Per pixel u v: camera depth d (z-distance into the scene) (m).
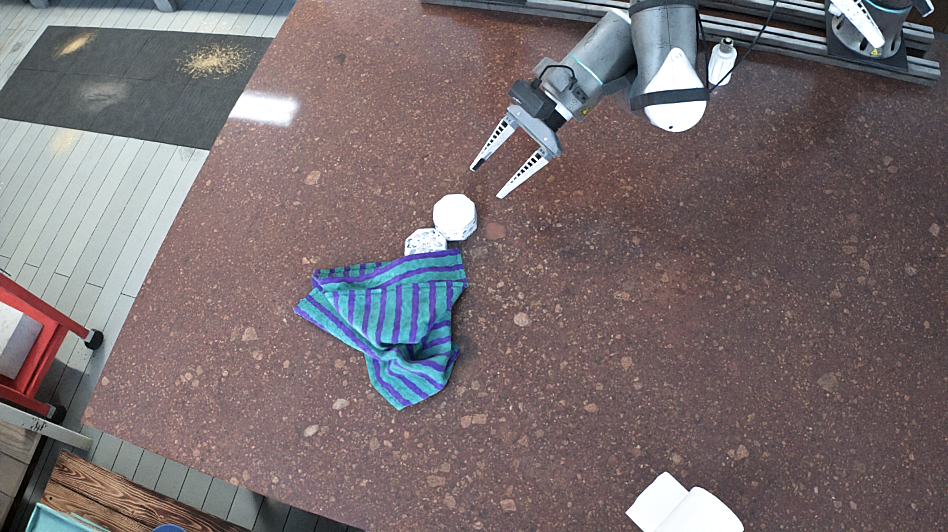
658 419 1.009
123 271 2.171
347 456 1.035
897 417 0.956
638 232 1.165
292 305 1.172
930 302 1.036
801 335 1.042
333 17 1.519
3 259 2.268
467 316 1.126
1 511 1.554
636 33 0.986
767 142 1.225
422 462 1.019
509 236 1.189
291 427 1.067
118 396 1.123
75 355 2.037
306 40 1.492
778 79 1.295
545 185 1.231
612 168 1.233
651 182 1.210
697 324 1.074
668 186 1.202
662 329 1.077
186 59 2.633
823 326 1.044
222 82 2.534
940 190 1.134
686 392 1.023
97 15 2.902
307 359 1.121
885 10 1.148
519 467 0.999
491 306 1.130
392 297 1.120
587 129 1.281
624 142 1.258
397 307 1.105
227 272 1.220
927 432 0.937
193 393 1.112
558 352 1.079
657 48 0.966
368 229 1.228
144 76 2.622
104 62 2.710
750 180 1.190
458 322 1.123
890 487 0.908
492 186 1.243
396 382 1.078
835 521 0.898
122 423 1.098
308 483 1.020
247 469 1.039
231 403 1.096
